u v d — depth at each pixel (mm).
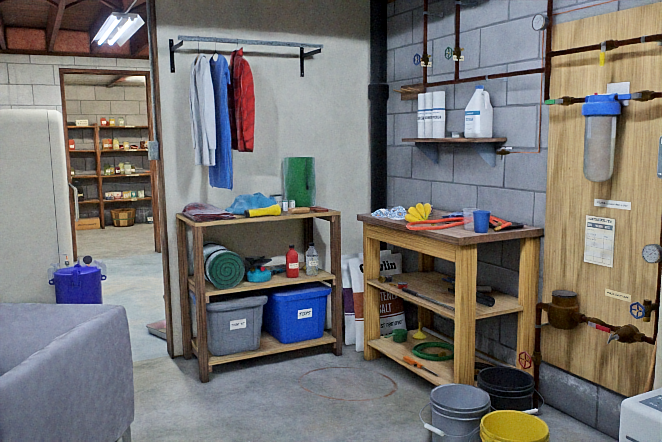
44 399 1575
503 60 2937
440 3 3340
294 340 3435
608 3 2394
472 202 3227
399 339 3386
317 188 3818
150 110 6478
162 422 2735
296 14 3612
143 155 9014
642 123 2282
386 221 3080
